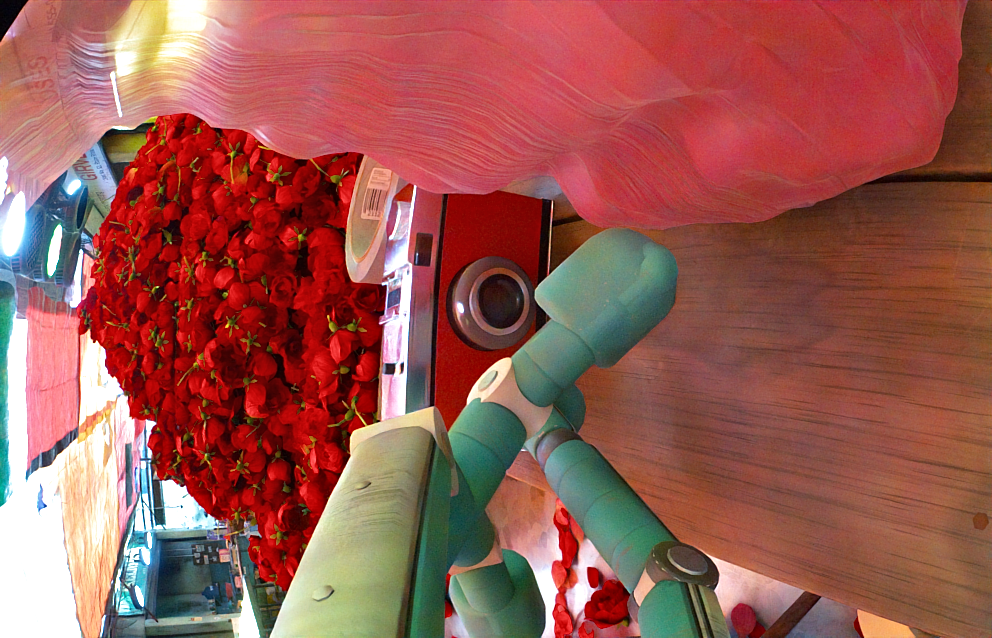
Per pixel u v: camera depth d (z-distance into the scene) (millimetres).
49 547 2062
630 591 121
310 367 458
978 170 119
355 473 68
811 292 158
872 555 148
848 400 152
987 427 124
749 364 175
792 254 161
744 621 325
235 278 432
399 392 211
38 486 2092
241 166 412
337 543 51
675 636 98
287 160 405
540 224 241
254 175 409
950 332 130
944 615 132
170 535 8472
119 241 448
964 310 126
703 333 187
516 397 117
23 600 1518
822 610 290
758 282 171
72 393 2970
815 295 157
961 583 129
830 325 154
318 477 493
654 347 203
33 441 1917
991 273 120
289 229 422
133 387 502
